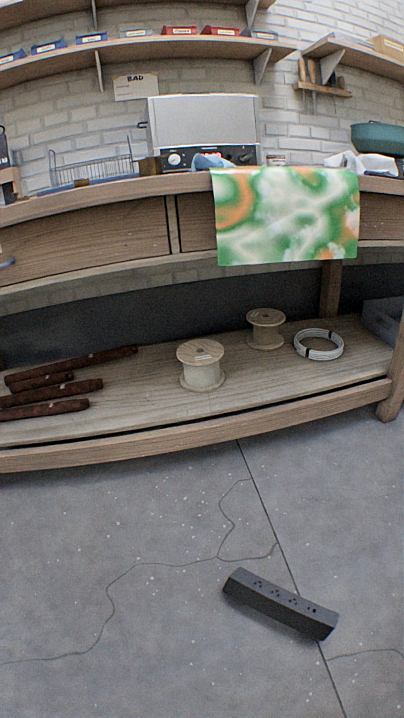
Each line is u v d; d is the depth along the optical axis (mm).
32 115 911
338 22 801
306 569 692
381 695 324
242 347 1294
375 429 1091
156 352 1323
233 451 1108
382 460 960
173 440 957
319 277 1475
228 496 945
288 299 1509
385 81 971
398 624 478
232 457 1084
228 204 563
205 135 812
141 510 925
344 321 1412
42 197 512
